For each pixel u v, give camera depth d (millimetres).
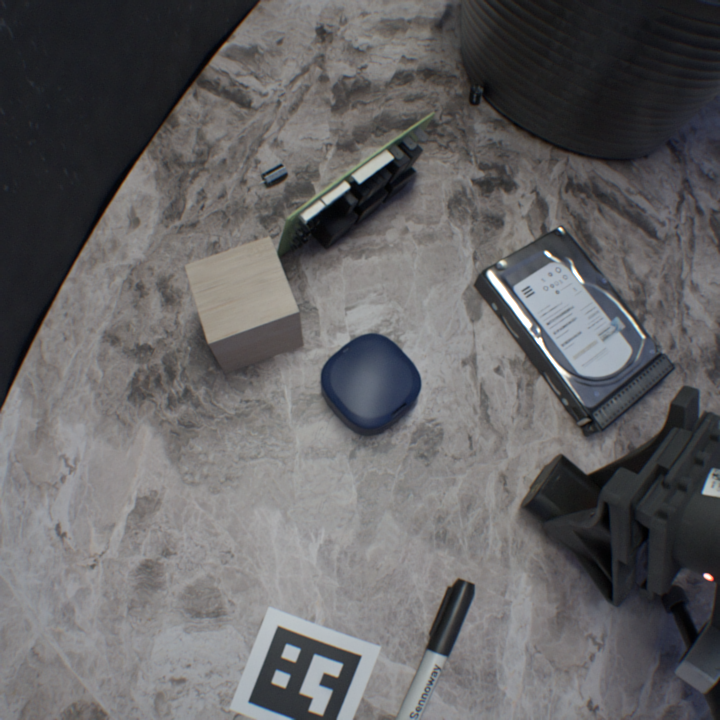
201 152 464
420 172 466
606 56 342
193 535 357
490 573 357
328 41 524
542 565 360
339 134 477
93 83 359
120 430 378
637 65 337
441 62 520
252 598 345
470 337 415
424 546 362
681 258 454
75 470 366
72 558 345
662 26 292
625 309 403
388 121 485
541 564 360
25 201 336
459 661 336
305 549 358
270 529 361
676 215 471
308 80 501
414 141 396
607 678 332
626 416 400
